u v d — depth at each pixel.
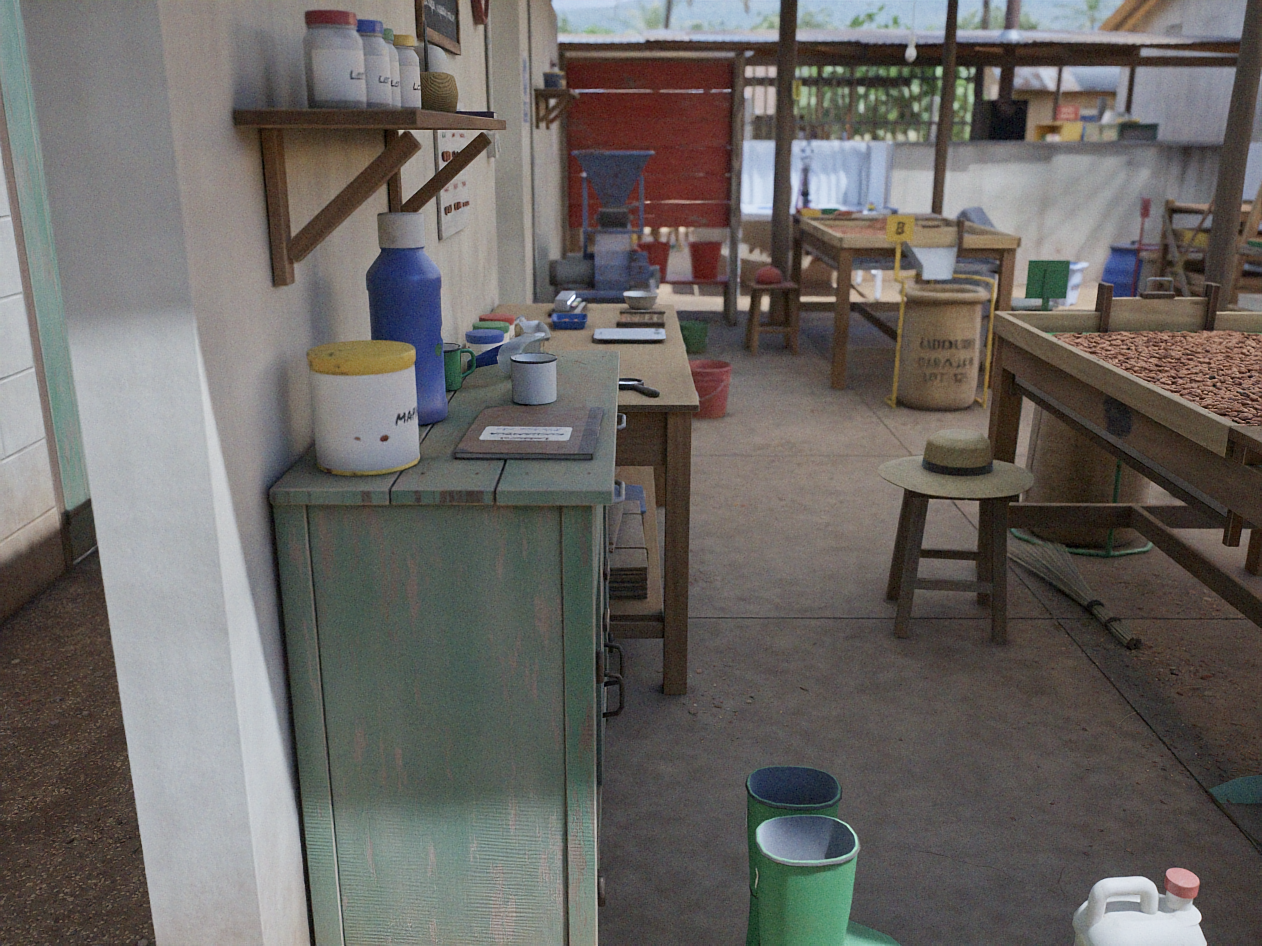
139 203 1.254
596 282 5.648
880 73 26.872
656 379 2.869
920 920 2.033
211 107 1.346
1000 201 10.643
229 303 1.408
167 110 1.225
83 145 1.236
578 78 7.959
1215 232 4.138
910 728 2.691
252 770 1.497
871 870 2.171
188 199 1.277
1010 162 10.538
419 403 1.841
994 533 3.075
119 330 1.296
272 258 1.577
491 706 1.645
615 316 3.861
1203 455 2.220
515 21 5.064
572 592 1.585
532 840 1.712
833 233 6.197
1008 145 10.494
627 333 3.428
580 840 1.704
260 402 1.527
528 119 5.503
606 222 6.093
